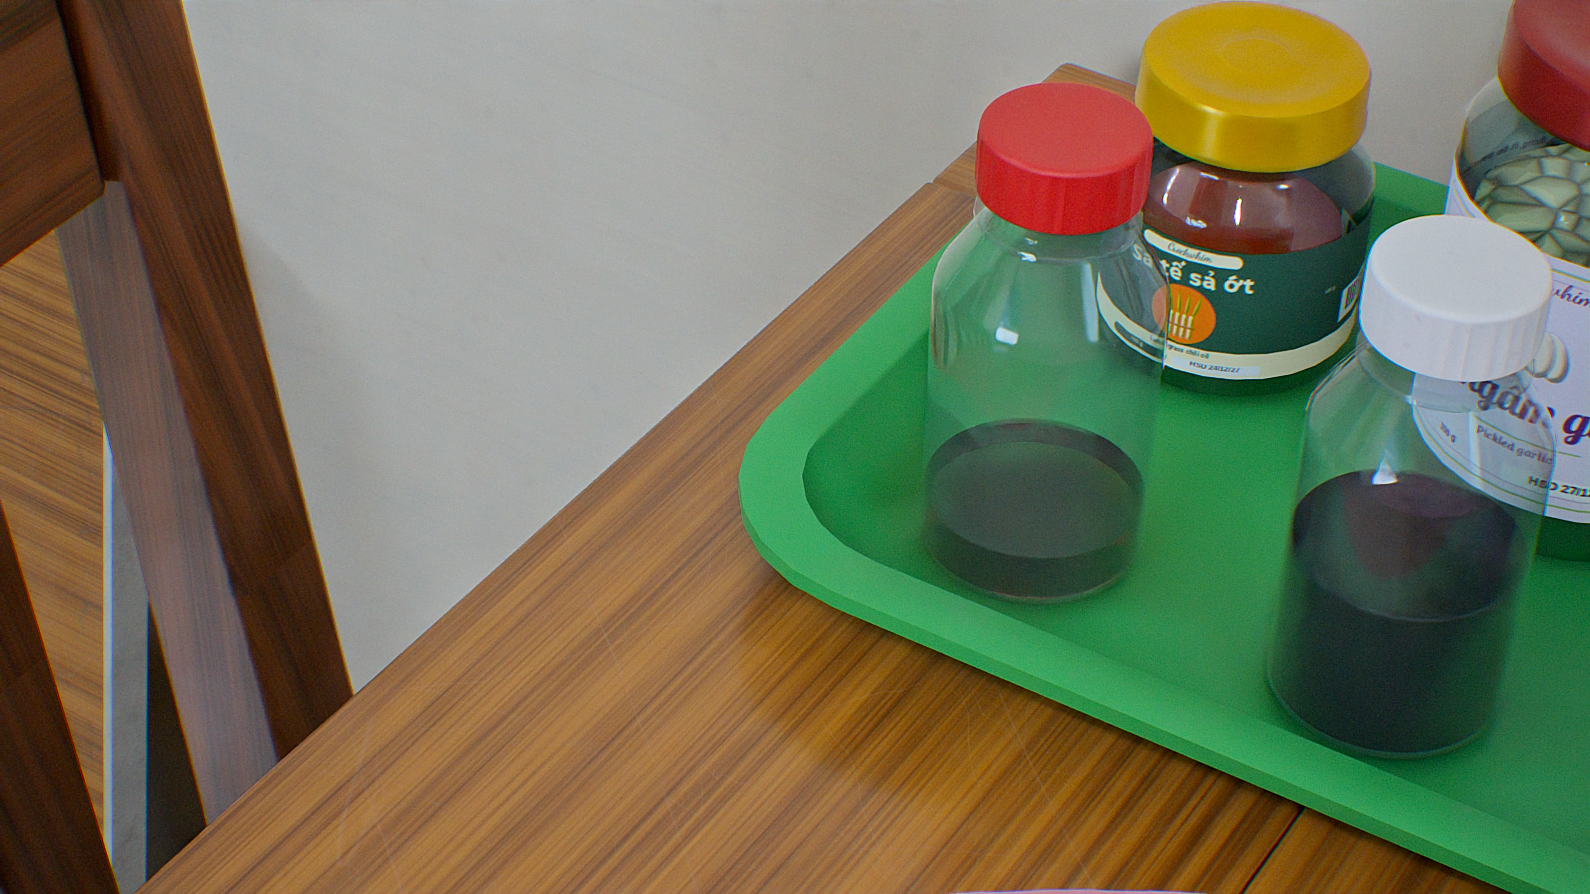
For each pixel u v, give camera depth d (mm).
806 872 561
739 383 677
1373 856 567
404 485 1080
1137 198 568
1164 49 647
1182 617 614
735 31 877
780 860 563
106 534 1062
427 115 970
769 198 905
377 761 581
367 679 1158
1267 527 637
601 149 934
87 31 639
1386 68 762
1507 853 535
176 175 671
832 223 897
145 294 676
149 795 1297
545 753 584
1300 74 642
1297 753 554
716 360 956
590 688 599
